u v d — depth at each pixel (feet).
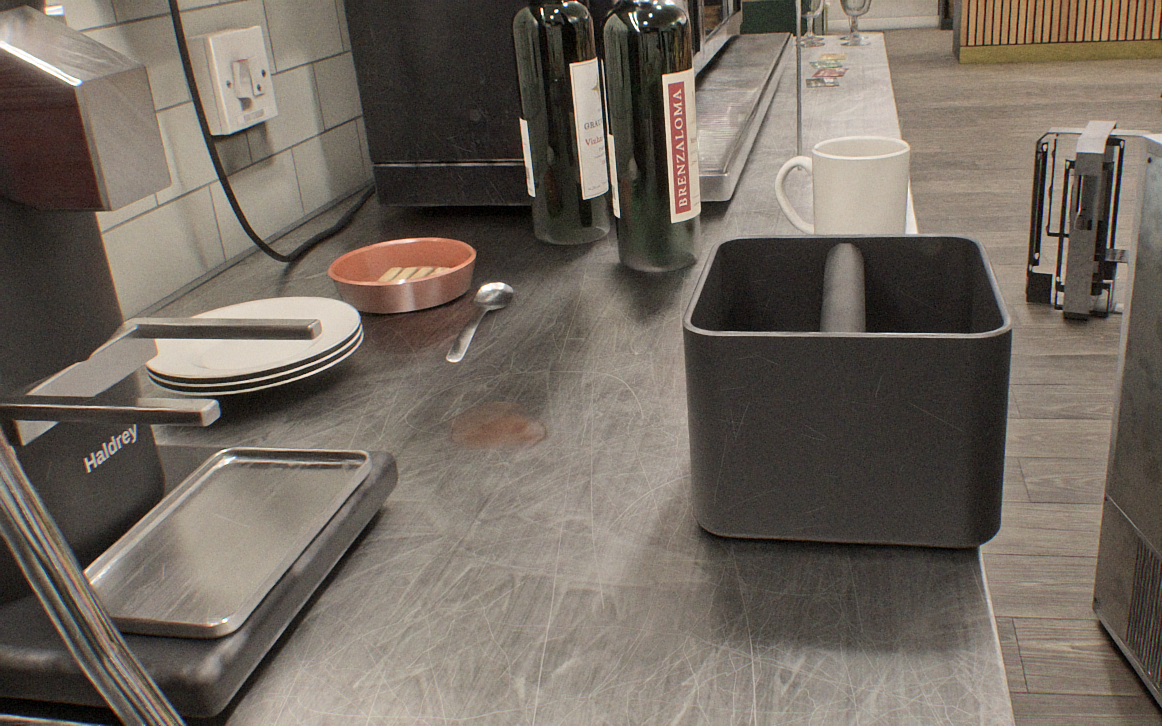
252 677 1.423
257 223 3.360
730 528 1.648
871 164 2.723
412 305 2.692
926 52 27.466
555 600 1.546
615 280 2.863
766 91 4.814
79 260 1.480
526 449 1.982
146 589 1.446
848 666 1.383
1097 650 5.802
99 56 1.343
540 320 2.609
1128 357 5.369
